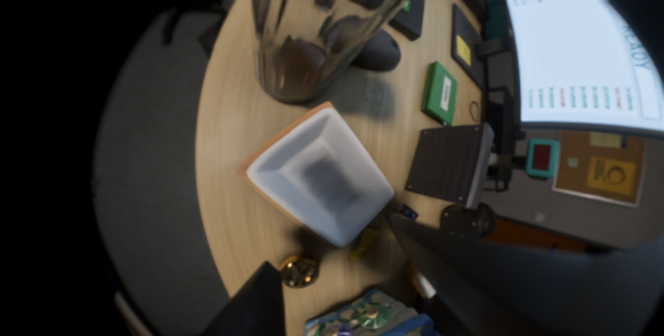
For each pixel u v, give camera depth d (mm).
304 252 169
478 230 262
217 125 92
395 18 148
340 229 154
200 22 282
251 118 109
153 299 329
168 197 451
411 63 202
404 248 53
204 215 97
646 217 362
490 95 1353
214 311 627
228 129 99
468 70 289
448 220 315
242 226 122
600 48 82
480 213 283
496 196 1426
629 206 481
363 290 242
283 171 121
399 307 188
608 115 108
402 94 206
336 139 132
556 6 104
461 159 180
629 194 479
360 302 211
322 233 129
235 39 74
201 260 596
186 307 490
